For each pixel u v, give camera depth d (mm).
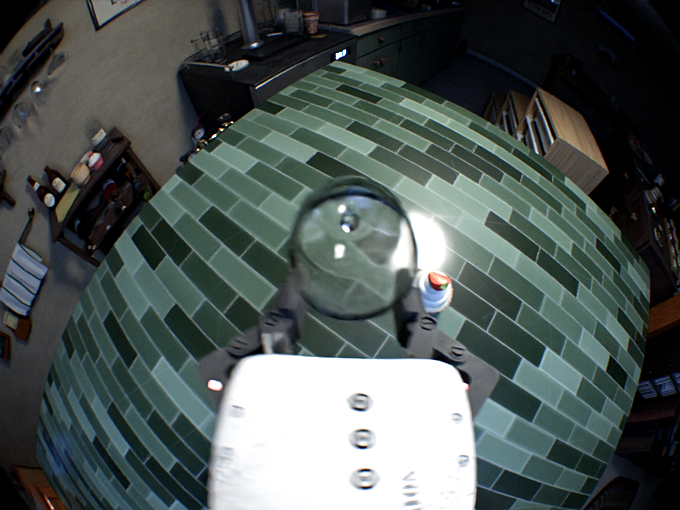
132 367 344
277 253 432
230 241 442
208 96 921
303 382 94
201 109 1063
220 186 493
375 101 602
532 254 429
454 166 510
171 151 1168
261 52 833
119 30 430
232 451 69
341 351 370
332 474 63
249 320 388
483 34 2293
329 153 521
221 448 69
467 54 2702
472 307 392
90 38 325
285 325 135
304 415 81
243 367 100
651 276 580
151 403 322
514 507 232
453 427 77
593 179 702
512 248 434
